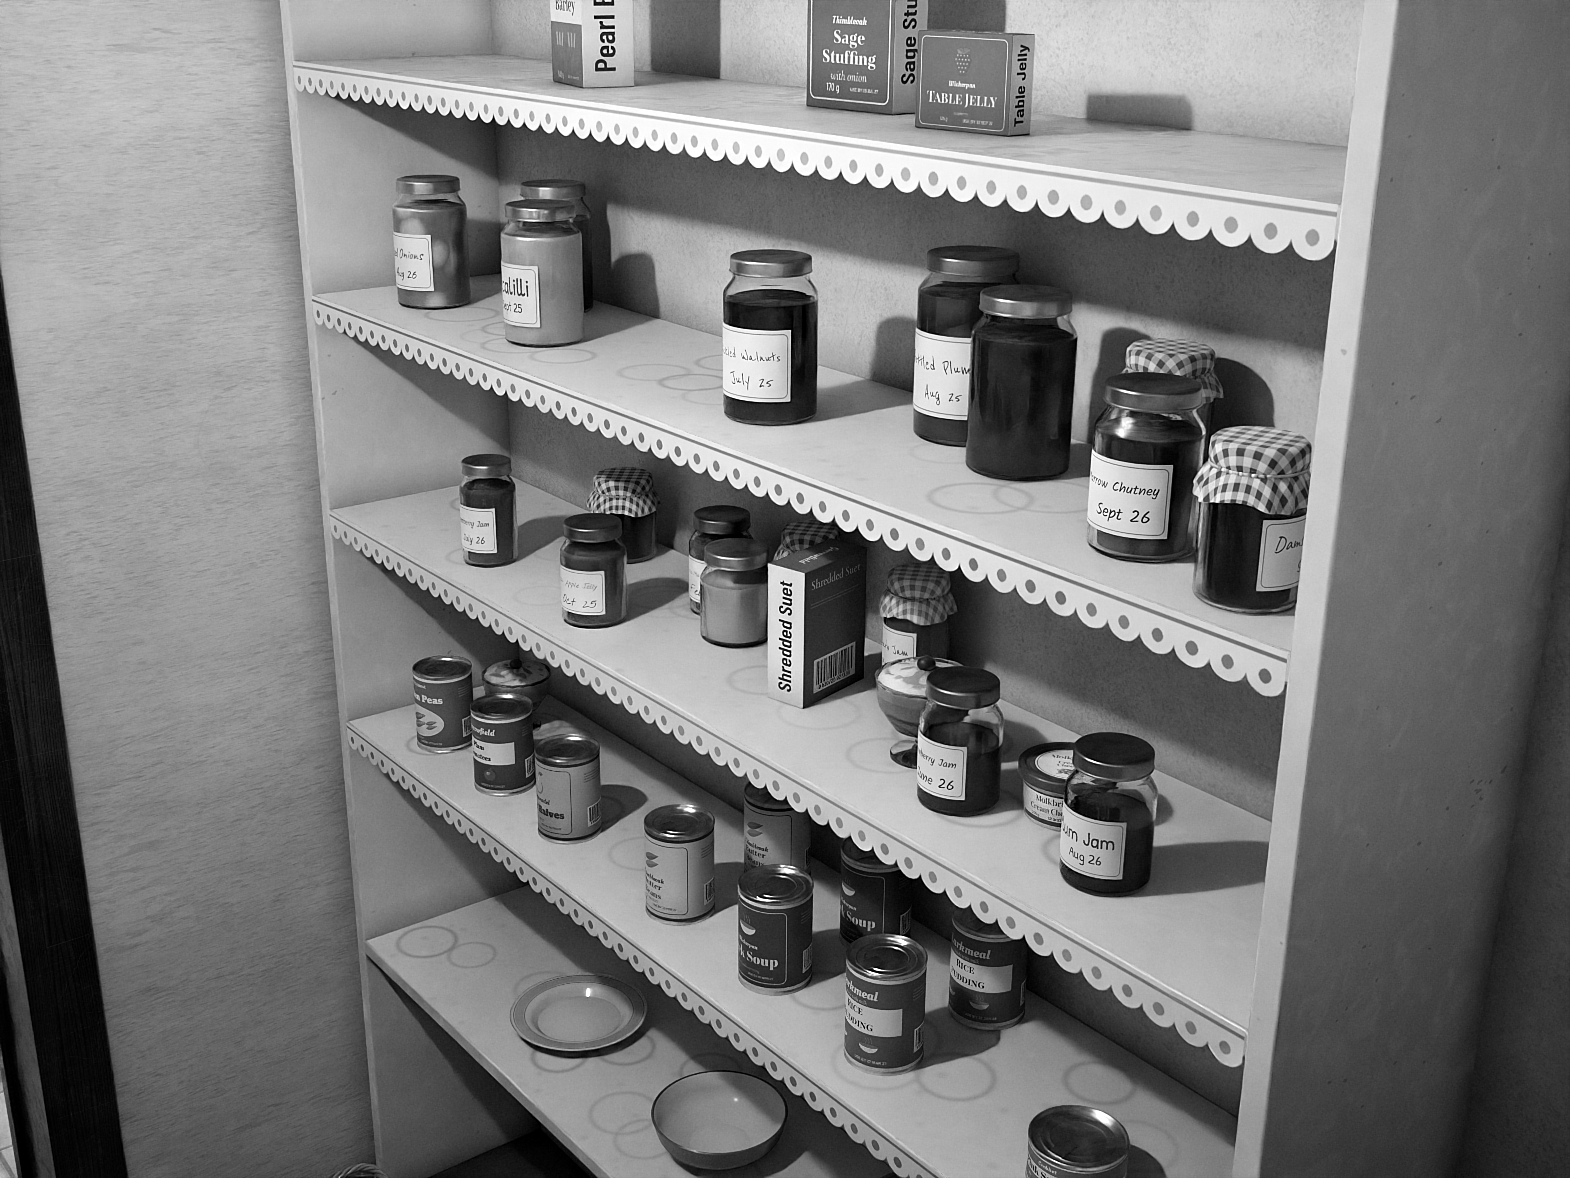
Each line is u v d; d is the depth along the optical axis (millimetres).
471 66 2064
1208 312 1463
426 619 2452
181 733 2341
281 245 2244
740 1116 2142
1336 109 1331
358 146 2206
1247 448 1161
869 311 1800
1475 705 1248
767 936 1779
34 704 2199
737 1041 1768
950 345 1549
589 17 1761
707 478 2091
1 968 2396
